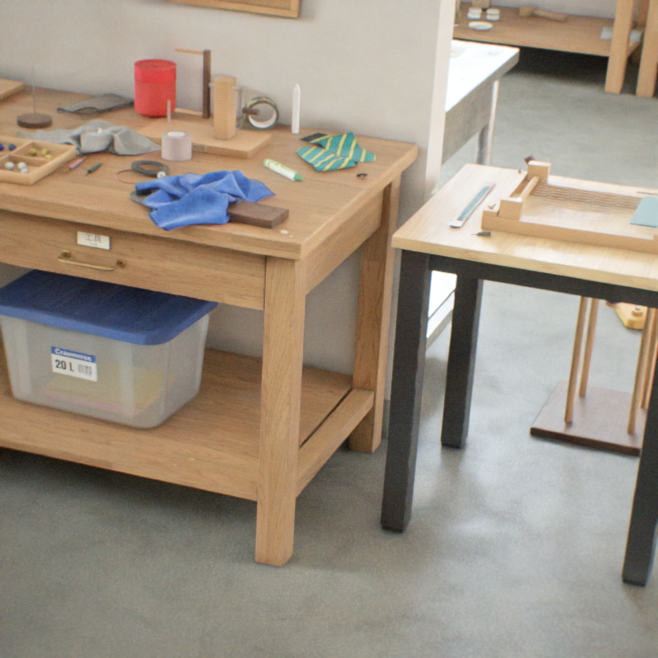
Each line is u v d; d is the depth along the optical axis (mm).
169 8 3493
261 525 3235
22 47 3653
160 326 3332
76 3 3562
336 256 3219
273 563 3265
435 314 4027
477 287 3550
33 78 3385
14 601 3124
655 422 3095
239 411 3514
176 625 3073
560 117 6126
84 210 3007
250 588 3193
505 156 5684
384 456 3696
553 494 3575
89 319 3339
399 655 3017
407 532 3405
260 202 3066
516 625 3120
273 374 3075
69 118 3477
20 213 3115
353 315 3659
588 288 3039
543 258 3025
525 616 3148
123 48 3570
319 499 3511
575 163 5645
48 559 3258
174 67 3471
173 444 3369
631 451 3752
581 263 3010
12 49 3664
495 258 3046
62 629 3048
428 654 3024
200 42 3502
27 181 3085
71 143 3266
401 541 3372
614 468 3693
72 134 3292
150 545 3319
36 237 3126
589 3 6894
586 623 3137
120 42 3566
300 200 3085
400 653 3022
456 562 3309
